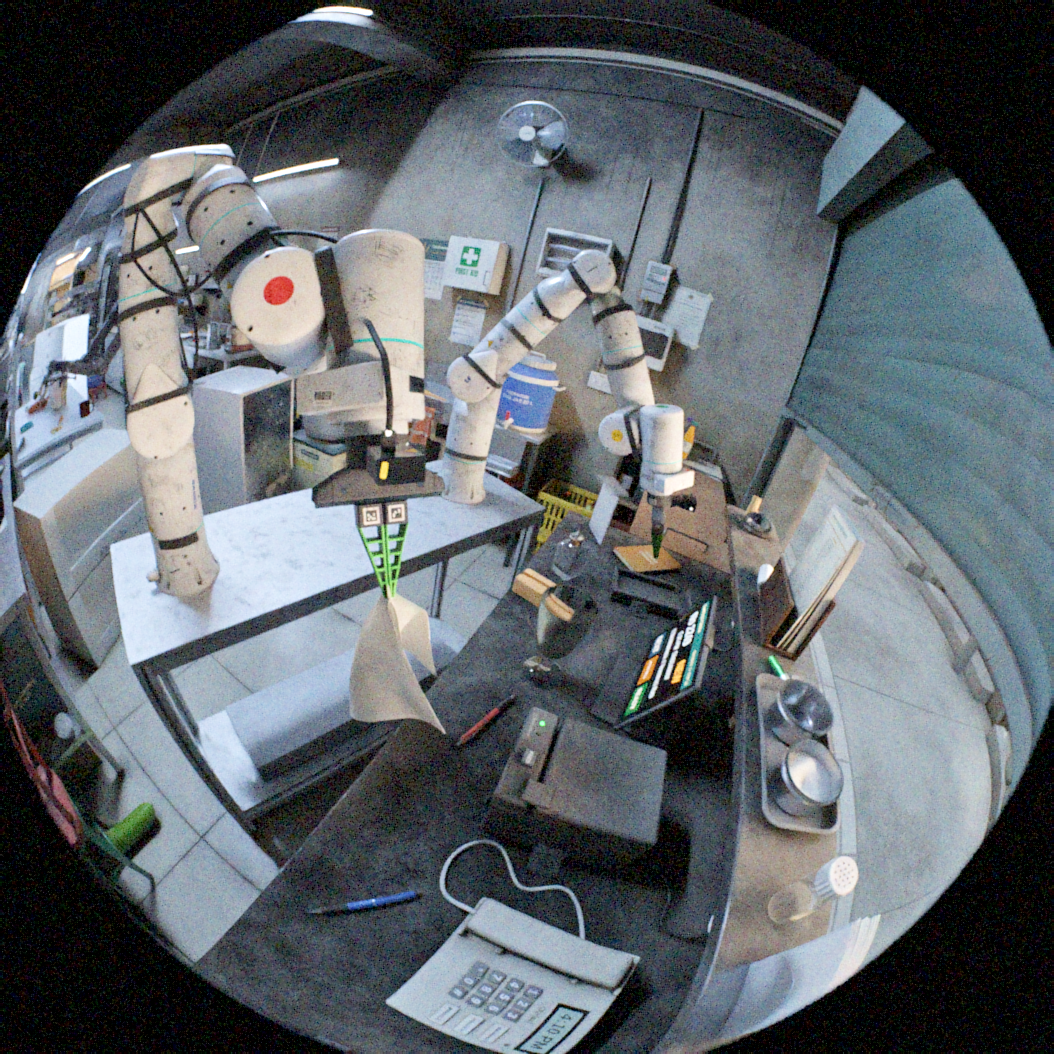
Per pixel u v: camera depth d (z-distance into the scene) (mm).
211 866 763
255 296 301
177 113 1062
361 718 510
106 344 3280
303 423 2341
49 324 5375
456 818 468
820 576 545
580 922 361
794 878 265
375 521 406
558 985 253
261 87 1536
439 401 2299
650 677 652
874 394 839
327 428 2316
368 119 1957
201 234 336
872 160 564
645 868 441
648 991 267
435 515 1151
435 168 2034
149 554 716
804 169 1336
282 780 1037
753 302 1802
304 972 216
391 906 341
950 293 462
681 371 2095
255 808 928
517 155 1715
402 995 223
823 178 1152
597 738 488
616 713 673
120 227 3481
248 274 294
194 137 1900
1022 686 164
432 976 257
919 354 623
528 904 380
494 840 452
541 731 487
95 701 994
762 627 624
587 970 253
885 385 789
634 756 473
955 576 388
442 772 523
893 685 2265
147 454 476
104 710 993
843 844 1194
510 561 2626
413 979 249
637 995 262
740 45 747
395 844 415
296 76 1563
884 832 1199
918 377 615
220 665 1446
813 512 5272
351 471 385
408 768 515
